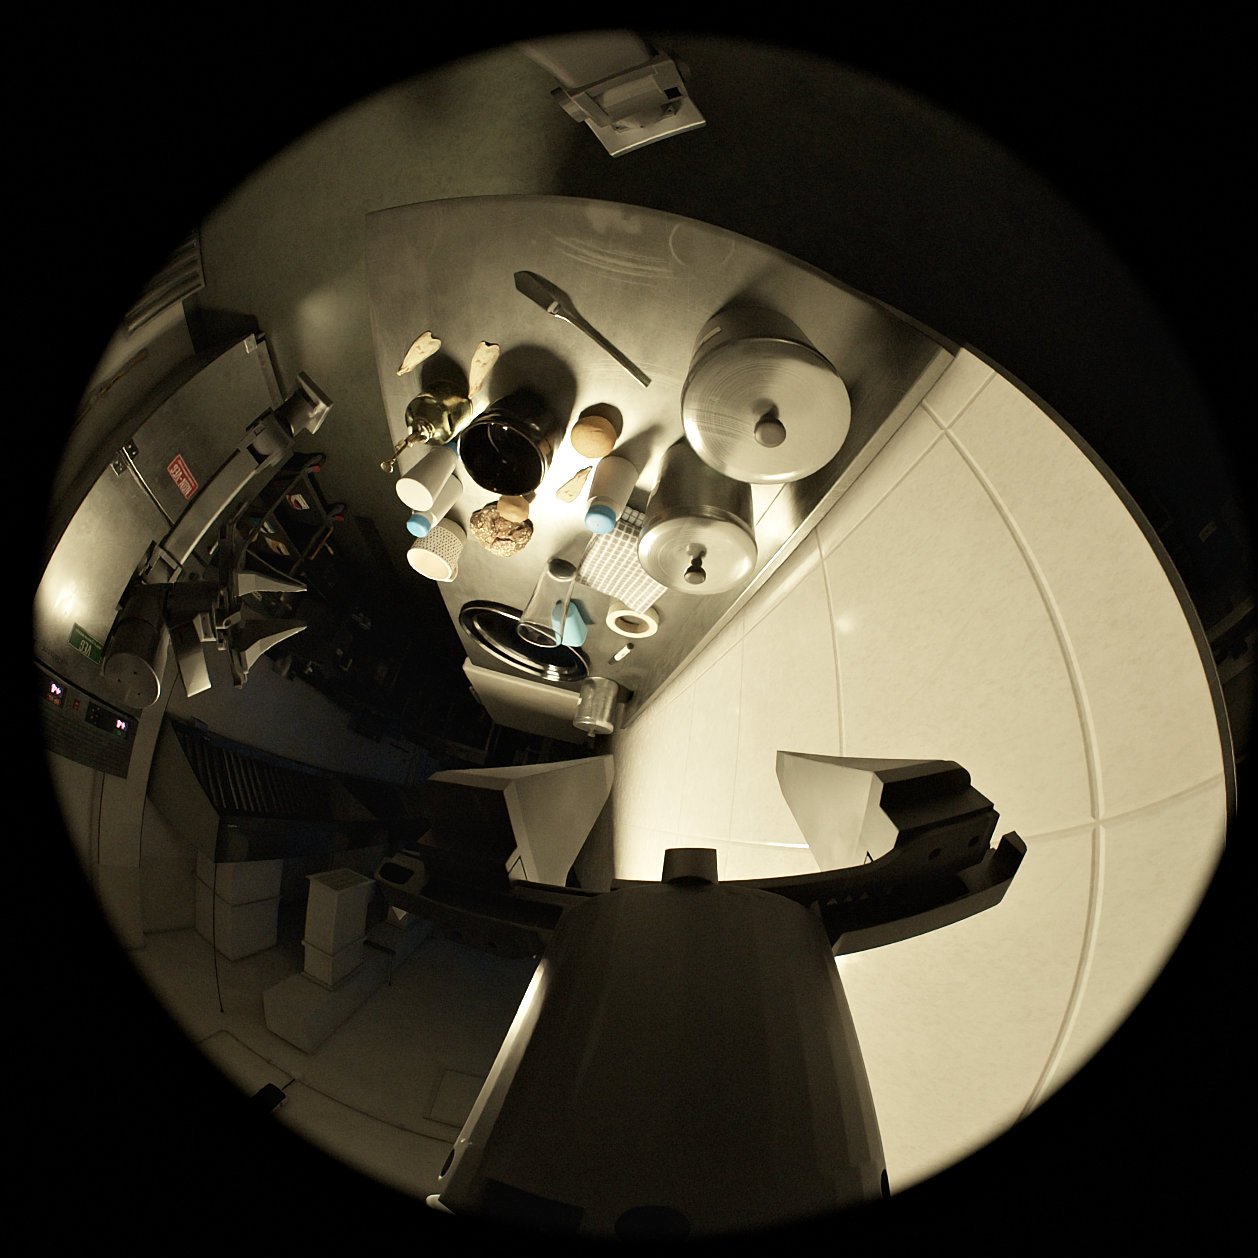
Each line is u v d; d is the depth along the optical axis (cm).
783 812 32.6
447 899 7.0
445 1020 146.2
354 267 55.3
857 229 45.5
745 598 53.2
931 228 34.6
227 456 74.5
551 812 9.9
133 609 8.5
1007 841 5.1
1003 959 7.2
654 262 22.9
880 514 28.9
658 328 29.5
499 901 7.1
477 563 71.6
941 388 20.5
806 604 39.5
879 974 13.9
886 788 6.7
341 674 223.4
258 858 104.8
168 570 19.9
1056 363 46.6
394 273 20.9
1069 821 7.8
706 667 67.9
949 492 20.5
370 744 398.3
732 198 47.1
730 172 39.4
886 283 57.5
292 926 156.9
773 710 40.8
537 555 67.1
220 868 95.4
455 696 493.5
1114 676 7.4
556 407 39.6
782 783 13.2
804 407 21.6
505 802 7.8
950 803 6.0
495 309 27.6
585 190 47.6
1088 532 9.2
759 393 21.5
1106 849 5.1
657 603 75.8
